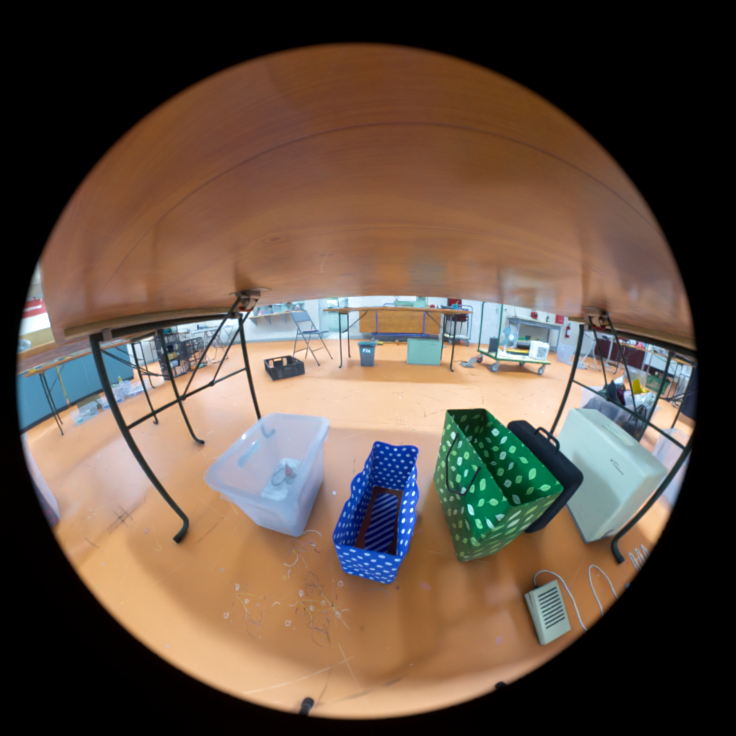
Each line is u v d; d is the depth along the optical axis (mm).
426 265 247
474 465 382
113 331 227
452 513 462
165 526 368
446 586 294
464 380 1822
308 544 447
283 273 275
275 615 226
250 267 213
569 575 162
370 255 214
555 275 155
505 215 79
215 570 300
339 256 215
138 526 310
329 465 802
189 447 828
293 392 1633
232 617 187
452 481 499
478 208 82
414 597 282
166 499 349
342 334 6754
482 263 196
